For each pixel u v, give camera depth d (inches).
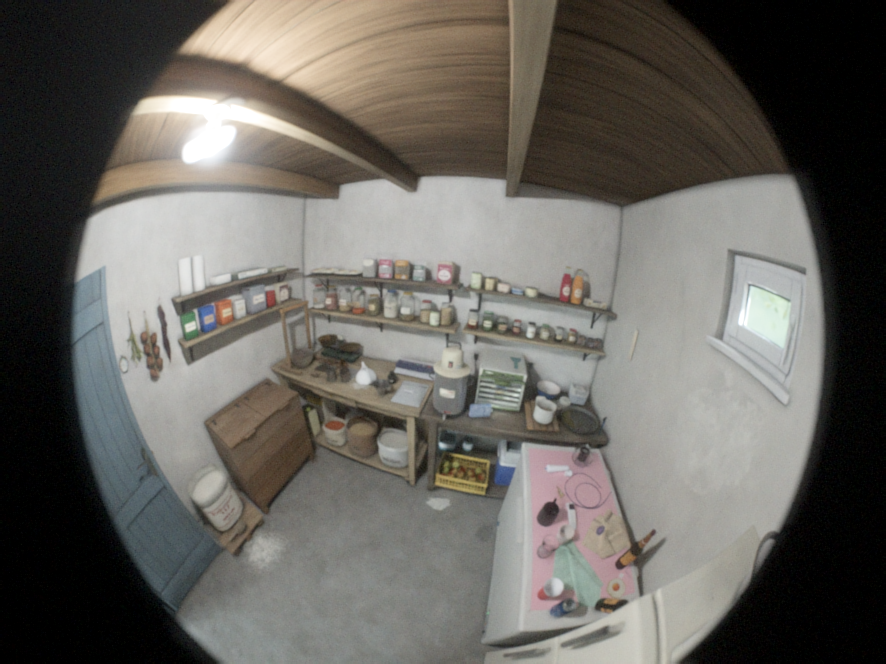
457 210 70.18
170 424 30.39
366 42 12.03
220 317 47.06
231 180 32.32
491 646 26.40
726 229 16.40
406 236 76.02
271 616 20.46
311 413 83.32
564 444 60.15
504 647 25.64
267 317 72.64
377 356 91.94
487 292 66.57
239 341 60.31
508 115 28.10
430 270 77.75
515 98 17.63
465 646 26.88
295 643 16.36
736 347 17.28
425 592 41.99
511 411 67.74
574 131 27.39
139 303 20.01
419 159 53.20
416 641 27.70
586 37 7.72
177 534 15.48
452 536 60.00
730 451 13.28
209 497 32.40
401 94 23.92
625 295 57.67
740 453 10.93
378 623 31.00
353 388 71.36
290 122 19.87
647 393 41.73
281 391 69.08
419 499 72.42
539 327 75.29
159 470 17.81
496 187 65.44
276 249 71.18
